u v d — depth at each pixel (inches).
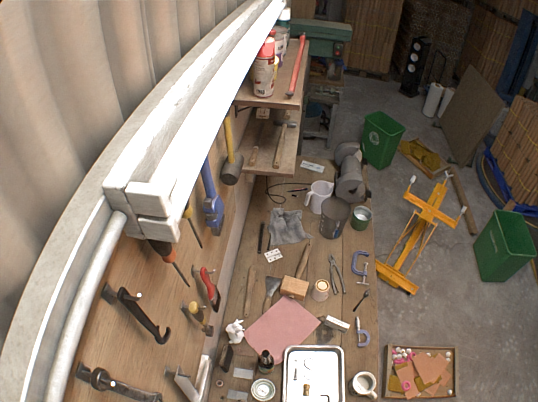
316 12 135.33
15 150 8.53
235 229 56.05
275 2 35.99
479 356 76.94
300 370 46.07
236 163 36.01
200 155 16.73
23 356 6.93
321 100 97.28
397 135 117.59
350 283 57.28
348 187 65.18
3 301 8.08
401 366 74.21
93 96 12.72
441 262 100.44
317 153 134.20
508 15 132.60
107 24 12.73
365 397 43.07
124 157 12.72
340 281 57.49
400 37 186.25
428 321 85.89
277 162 46.60
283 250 61.41
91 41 10.93
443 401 68.54
